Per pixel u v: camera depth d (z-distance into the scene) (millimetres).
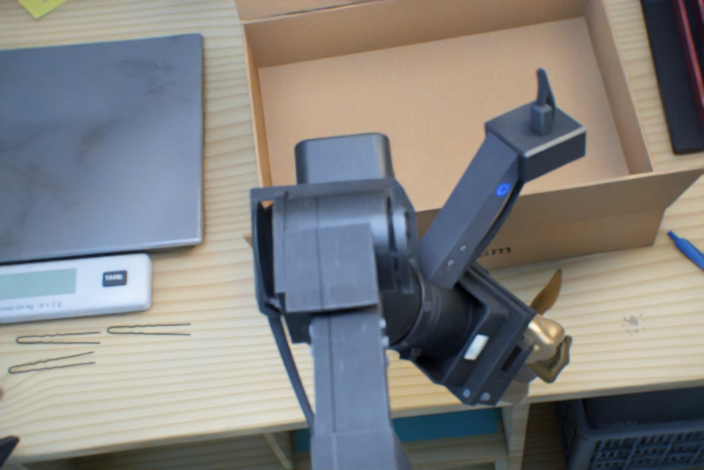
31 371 988
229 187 1056
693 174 800
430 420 1308
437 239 655
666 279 972
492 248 950
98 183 1031
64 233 1010
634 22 1099
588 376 938
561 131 625
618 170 1021
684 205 1003
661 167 1023
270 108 1088
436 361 699
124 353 987
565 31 1097
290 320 540
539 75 600
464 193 646
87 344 995
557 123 631
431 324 655
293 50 1091
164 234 1000
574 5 1085
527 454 1653
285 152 1064
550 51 1088
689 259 979
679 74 1050
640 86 1065
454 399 940
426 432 1302
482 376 671
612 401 1637
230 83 1111
